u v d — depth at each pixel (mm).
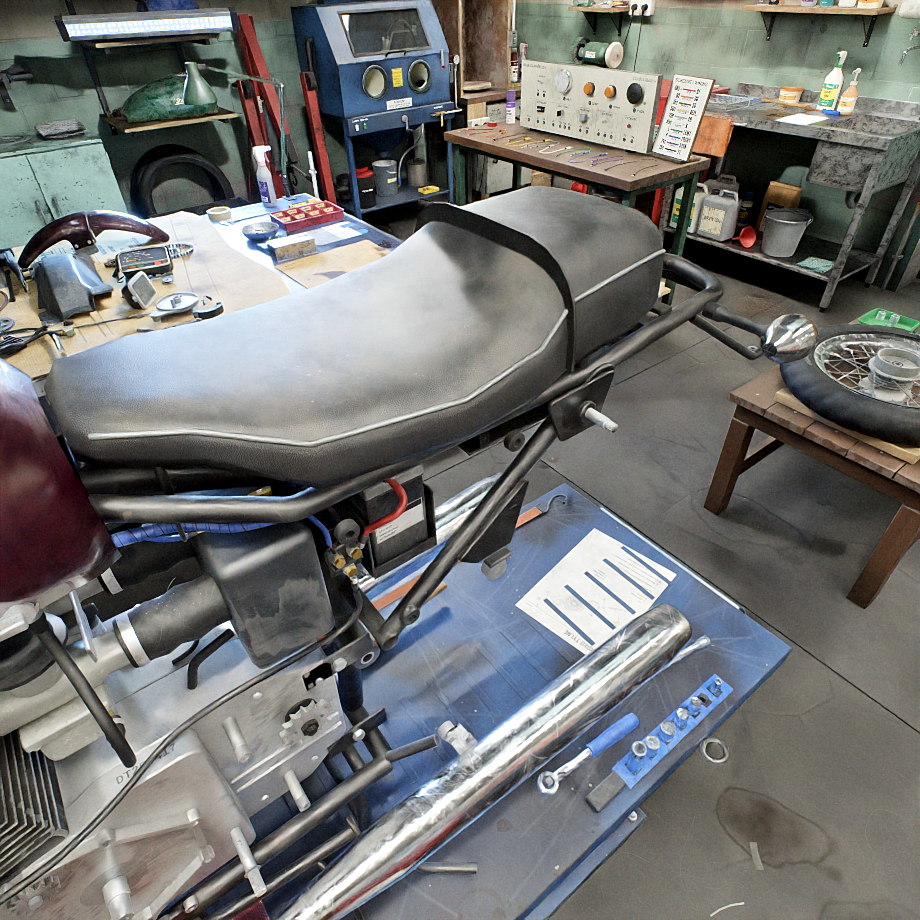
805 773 1485
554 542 1397
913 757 1507
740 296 3559
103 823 550
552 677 1134
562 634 1205
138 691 626
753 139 3840
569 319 550
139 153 3859
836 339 1912
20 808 480
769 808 1425
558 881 903
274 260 2260
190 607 527
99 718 436
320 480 461
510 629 1218
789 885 1308
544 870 894
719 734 1565
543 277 548
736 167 3996
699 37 3854
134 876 617
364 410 465
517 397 533
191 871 660
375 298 599
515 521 675
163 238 2400
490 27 4522
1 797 464
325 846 787
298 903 697
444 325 544
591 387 636
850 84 3151
